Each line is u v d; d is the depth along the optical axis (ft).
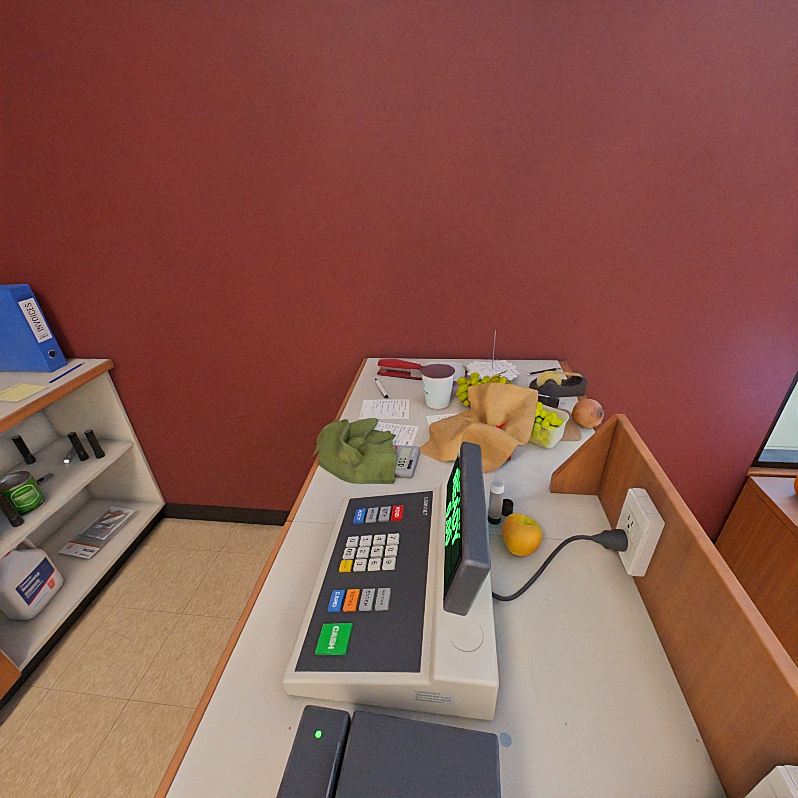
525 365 4.534
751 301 4.061
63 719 4.334
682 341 4.342
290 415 5.488
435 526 2.227
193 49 3.613
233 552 6.169
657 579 1.923
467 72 3.452
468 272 4.267
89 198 4.383
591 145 3.595
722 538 5.453
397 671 1.611
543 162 3.702
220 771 1.545
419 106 3.612
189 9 3.478
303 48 3.512
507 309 4.408
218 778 1.527
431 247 4.190
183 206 4.300
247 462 6.018
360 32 3.411
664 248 3.925
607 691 1.723
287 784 1.177
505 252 4.124
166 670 4.724
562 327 4.430
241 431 5.736
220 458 6.047
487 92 3.502
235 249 4.458
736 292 4.038
